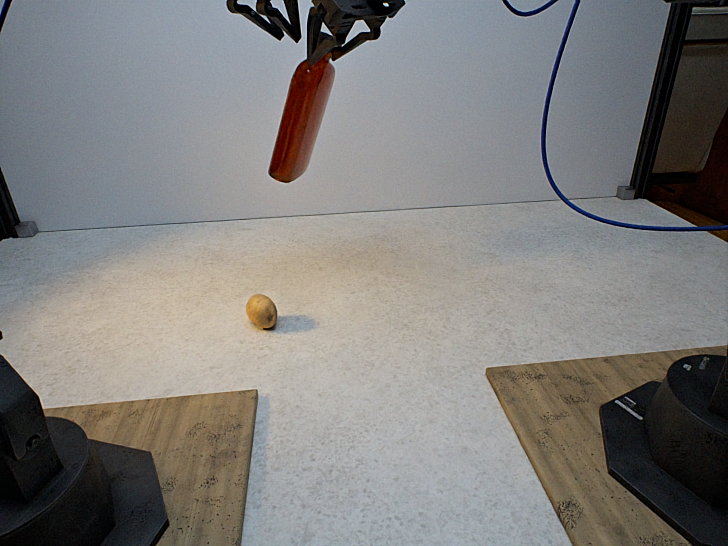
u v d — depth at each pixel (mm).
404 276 847
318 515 443
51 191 1031
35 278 871
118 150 1009
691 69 1878
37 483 358
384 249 947
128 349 675
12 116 958
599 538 405
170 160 1030
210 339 692
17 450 332
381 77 1004
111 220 1073
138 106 976
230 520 427
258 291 811
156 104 978
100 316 753
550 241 963
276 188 1083
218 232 1042
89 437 517
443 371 619
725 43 1769
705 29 1788
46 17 892
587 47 1024
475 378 605
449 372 617
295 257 924
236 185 1070
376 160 1081
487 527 429
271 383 605
